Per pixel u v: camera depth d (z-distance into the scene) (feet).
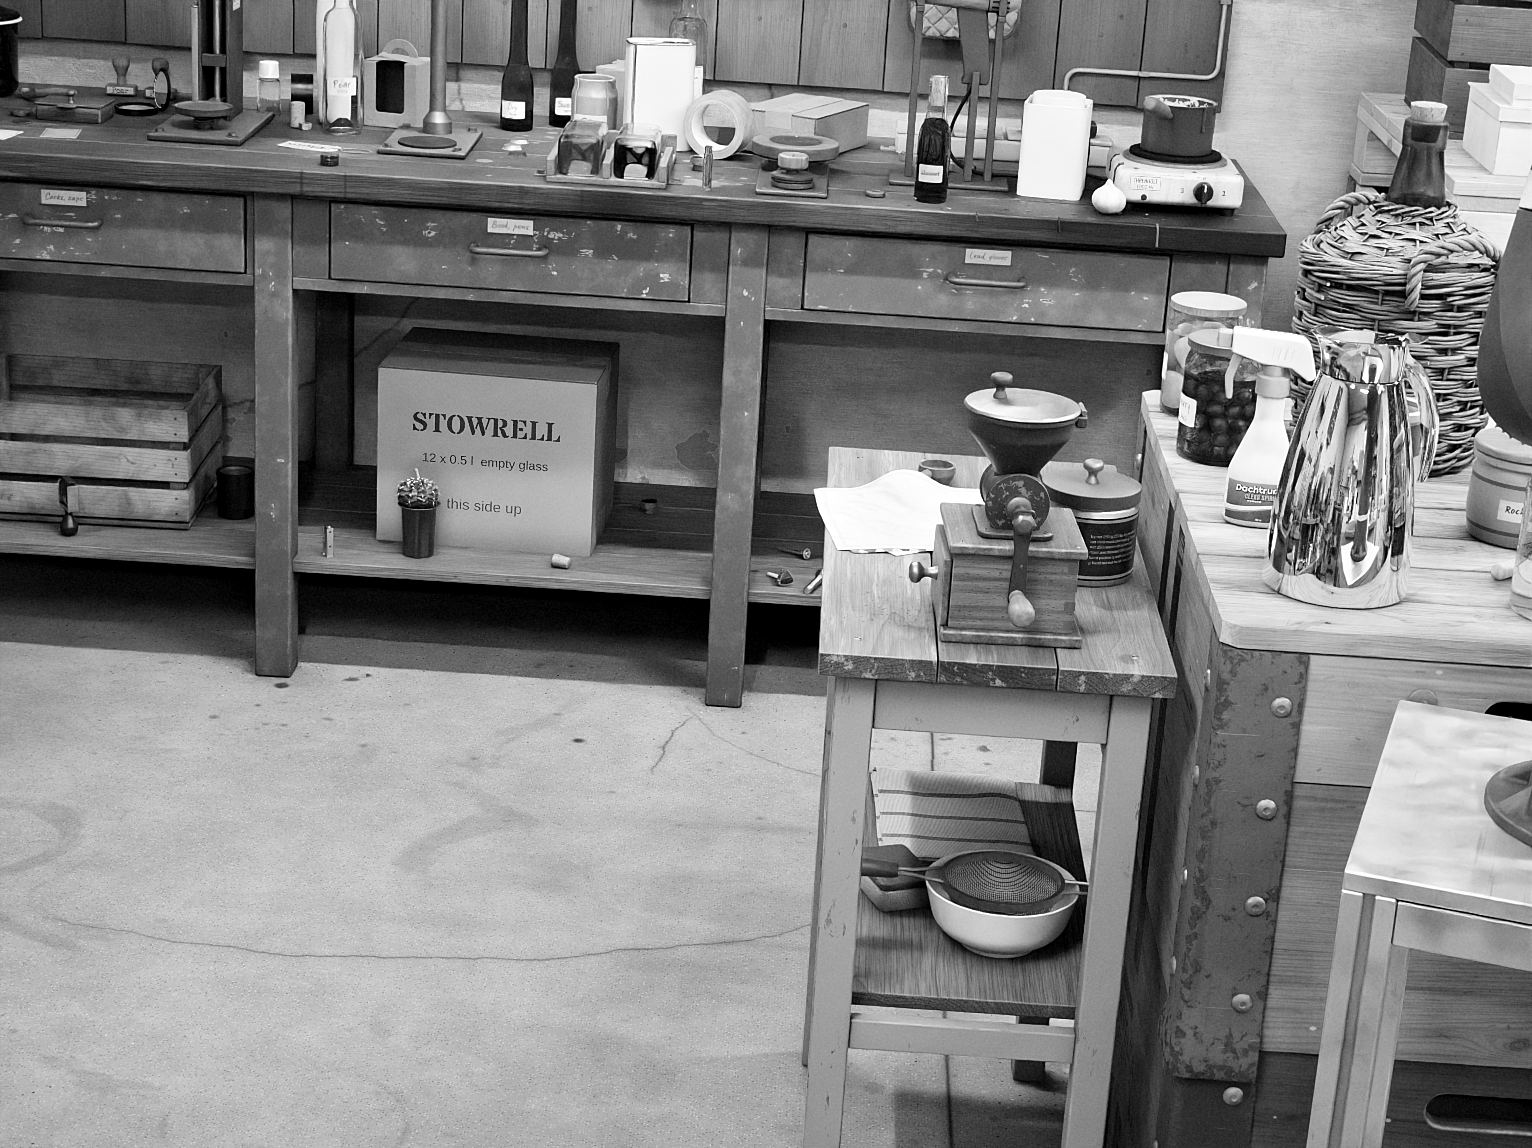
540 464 14.813
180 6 15.472
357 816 13.169
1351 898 6.648
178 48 15.673
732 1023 11.438
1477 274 9.293
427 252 14.007
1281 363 8.766
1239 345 8.767
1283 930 8.336
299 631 15.474
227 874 12.493
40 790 13.243
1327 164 15.652
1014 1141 10.670
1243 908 8.303
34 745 13.749
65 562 16.339
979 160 15.106
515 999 11.527
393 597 16.091
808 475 16.362
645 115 14.706
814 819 13.441
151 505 14.916
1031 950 9.204
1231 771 8.161
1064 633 8.541
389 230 13.977
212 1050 10.980
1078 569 8.471
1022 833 10.189
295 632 14.833
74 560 16.381
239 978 11.563
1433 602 8.317
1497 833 6.894
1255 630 8.018
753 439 14.262
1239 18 15.409
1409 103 14.897
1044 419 8.339
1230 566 8.530
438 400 14.748
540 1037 11.233
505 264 14.013
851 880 8.700
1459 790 7.143
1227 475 8.934
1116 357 16.062
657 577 14.705
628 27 15.419
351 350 16.015
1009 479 8.463
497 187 13.769
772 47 15.426
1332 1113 6.835
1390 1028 7.907
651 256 13.972
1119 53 15.367
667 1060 11.113
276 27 15.491
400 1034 11.190
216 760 13.703
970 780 10.537
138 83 15.747
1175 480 9.377
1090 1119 8.945
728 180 14.156
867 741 8.544
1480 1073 8.480
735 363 14.134
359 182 13.786
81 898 12.181
